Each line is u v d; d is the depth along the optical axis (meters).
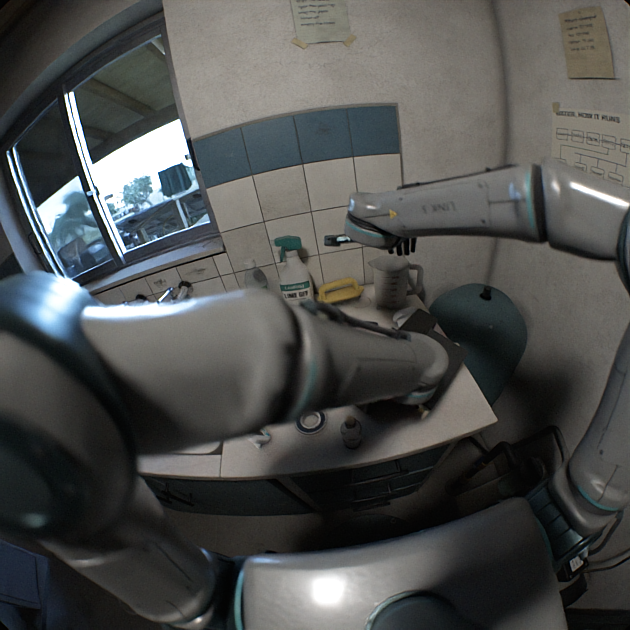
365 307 0.794
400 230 0.270
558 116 0.333
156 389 0.069
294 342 0.107
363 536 0.796
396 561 0.121
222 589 0.136
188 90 0.451
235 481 0.517
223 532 0.923
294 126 0.560
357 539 0.789
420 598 0.086
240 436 0.100
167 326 0.078
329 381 0.131
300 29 0.379
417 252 0.843
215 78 0.445
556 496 0.124
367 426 0.478
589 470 0.100
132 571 0.061
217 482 0.524
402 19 0.353
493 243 0.836
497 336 0.619
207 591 0.103
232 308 0.097
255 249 0.777
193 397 0.079
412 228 0.252
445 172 0.666
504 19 0.262
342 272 0.861
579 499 0.099
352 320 0.177
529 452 0.707
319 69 0.464
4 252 0.551
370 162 0.638
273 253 0.792
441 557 0.115
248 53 0.412
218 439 0.092
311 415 0.520
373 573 0.117
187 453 0.468
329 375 0.127
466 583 0.091
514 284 0.776
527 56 0.298
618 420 0.085
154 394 0.069
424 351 0.250
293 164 0.627
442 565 0.109
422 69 0.458
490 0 0.238
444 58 0.426
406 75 0.474
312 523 0.947
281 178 0.649
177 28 0.314
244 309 0.098
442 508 0.737
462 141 0.598
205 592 0.101
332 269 0.850
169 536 0.090
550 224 0.122
